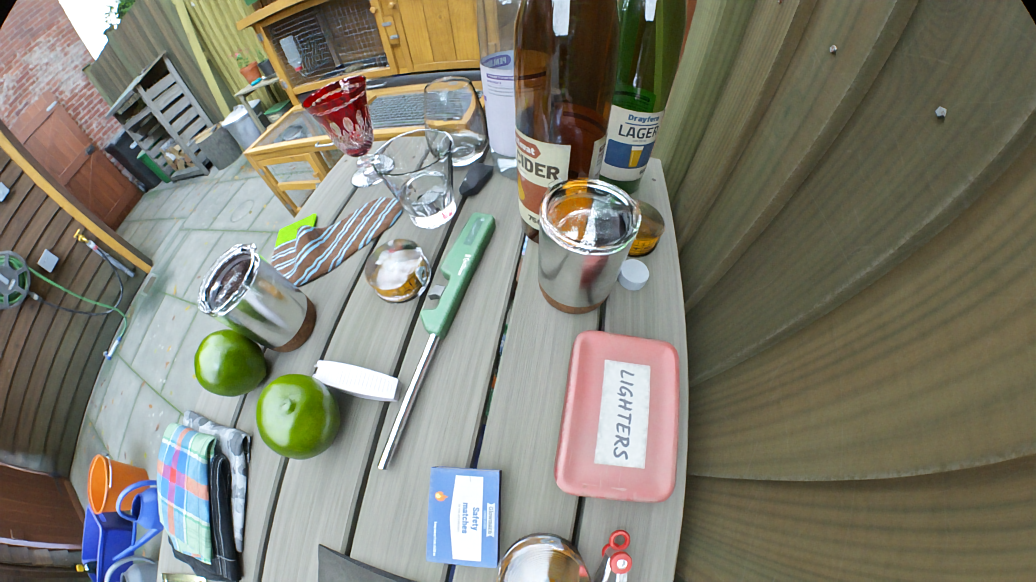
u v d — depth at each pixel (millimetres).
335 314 285
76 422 728
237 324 193
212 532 154
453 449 221
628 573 169
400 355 266
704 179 299
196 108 1577
